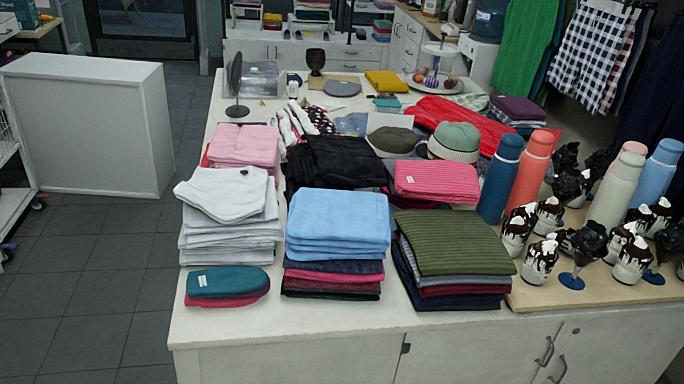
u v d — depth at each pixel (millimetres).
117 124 2615
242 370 1241
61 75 2439
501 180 1478
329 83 2698
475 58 3101
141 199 2857
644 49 2005
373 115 1983
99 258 2385
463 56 3286
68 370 1834
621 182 1415
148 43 4969
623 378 1612
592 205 1525
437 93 2715
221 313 1201
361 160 1530
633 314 1365
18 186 2857
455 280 1205
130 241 2518
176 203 2854
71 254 2391
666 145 1511
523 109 2242
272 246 1324
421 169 1444
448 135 1809
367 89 2742
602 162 1696
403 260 1335
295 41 4507
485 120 2152
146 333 2017
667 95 1770
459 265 1191
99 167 2768
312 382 1323
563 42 2333
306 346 1230
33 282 2206
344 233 1166
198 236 1252
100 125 2617
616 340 1469
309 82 2741
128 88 2499
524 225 1370
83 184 2833
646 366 1592
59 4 4261
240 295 1203
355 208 1270
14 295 2129
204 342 1127
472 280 1213
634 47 1996
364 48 4629
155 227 2638
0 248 2241
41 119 2594
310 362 1271
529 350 1419
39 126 2617
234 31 4619
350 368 1316
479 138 1826
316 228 1175
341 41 4662
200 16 4508
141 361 1898
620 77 2083
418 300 1228
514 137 1434
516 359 1435
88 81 2458
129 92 2512
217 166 1603
